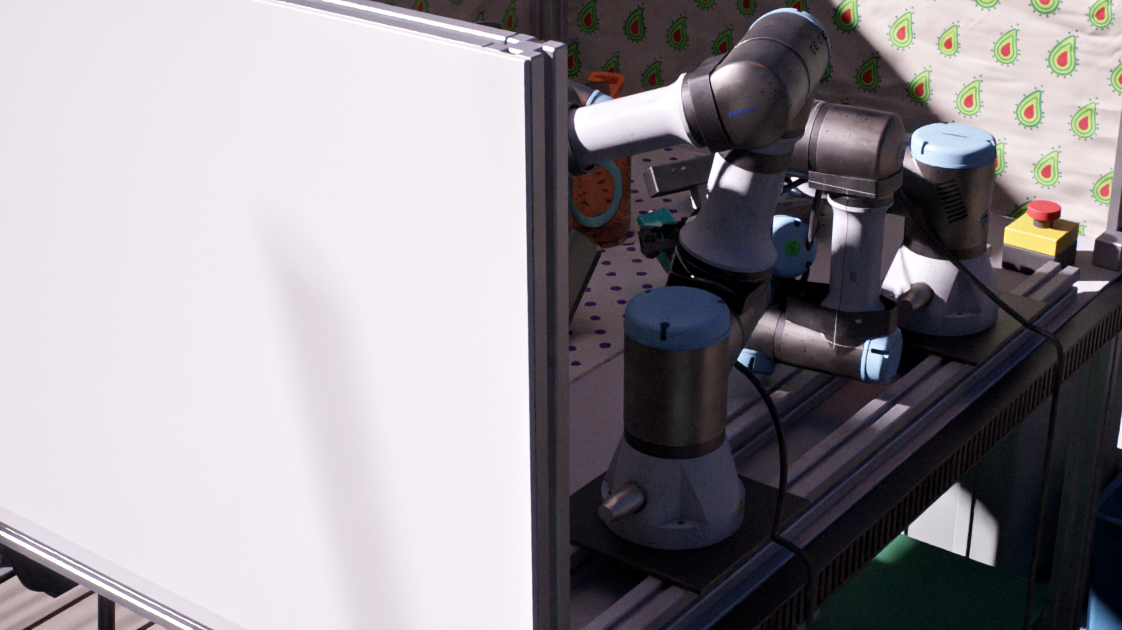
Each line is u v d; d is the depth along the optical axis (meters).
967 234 1.959
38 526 1.749
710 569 1.586
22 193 1.555
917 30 2.385
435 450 1.353
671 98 1.510
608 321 2.126
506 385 1.283
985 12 2.318
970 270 1.976
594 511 1.671
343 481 1.431
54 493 1.698
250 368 1.451
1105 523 2.712
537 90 1.187
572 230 2.105
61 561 1.772
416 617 1.438
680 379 1.561
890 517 1.778
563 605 1.385
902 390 1.891
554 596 1.379
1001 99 2.349
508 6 2.669
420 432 1.356
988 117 2.369
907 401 1.868
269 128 1.336
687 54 2.619
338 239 1.334
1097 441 2.389
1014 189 2.384
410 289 1.307
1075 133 2.304
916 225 1.973
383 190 1.287
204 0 1.329
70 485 1.676
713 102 1.483
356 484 1.423
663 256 2.119
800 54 1.526
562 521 1.352
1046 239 2.209
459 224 1.254
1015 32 2.303
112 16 1.399
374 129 1.271
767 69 1.466
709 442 1.600
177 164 1.415
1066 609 2.510
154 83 1.397
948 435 1.894
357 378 1.377
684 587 1.568
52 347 1.612
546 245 1.256
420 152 1.252
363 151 1.285
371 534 1.434
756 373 1.882
